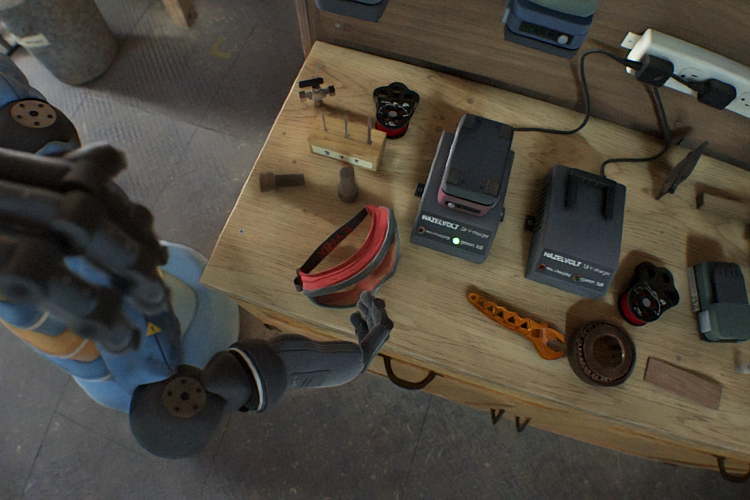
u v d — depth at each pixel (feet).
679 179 1.910
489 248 1.875
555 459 4.309
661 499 4.139
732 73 1.564
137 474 4.197
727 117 1.873
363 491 4.198
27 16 4.621
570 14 1.104
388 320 1.491
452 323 1.867
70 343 2.832
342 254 1.973
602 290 1.828
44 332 2.738
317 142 2.050
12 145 1.122
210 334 4.175
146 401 0.954
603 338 1.814
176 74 6.017
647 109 2.031
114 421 4.377
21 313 2.524
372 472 4.263
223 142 5.611
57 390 4.468
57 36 5.087
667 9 1.533
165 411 0.943
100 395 3.937
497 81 2.292
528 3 1.138
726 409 1.731
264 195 2.074
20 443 4.244
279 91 5.912
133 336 0.518
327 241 1.966
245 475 4.230
